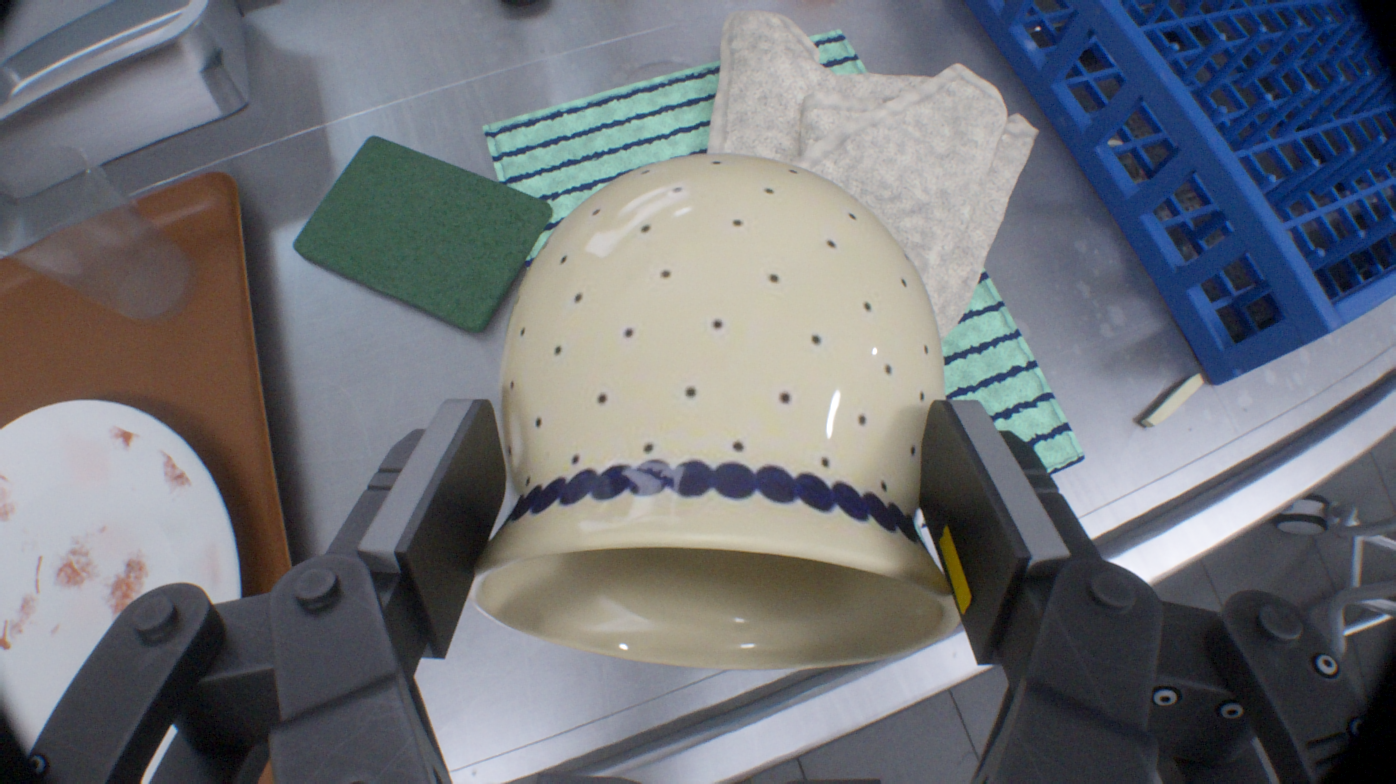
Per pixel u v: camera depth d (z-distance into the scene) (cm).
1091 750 5.1
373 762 5.2
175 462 36.1
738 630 15.7
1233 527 35.6
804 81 43.8
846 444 10.3
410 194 43.5
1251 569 121.8
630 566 15.9
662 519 8.8
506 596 13.1
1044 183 46.3
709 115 47.0
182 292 41.9
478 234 42.4
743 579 16.1
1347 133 63.0
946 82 45.3
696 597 16.0
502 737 33.8
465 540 10.1
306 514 37.5
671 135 46.3
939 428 10.6
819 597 14.9
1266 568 121.8
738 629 15.7
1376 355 42.4
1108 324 42.6
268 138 46.4
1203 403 40.8
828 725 32.1
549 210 43.0
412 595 8.5
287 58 49.1
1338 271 67.4
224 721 7.2
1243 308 41.9
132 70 39.1
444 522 9.3
